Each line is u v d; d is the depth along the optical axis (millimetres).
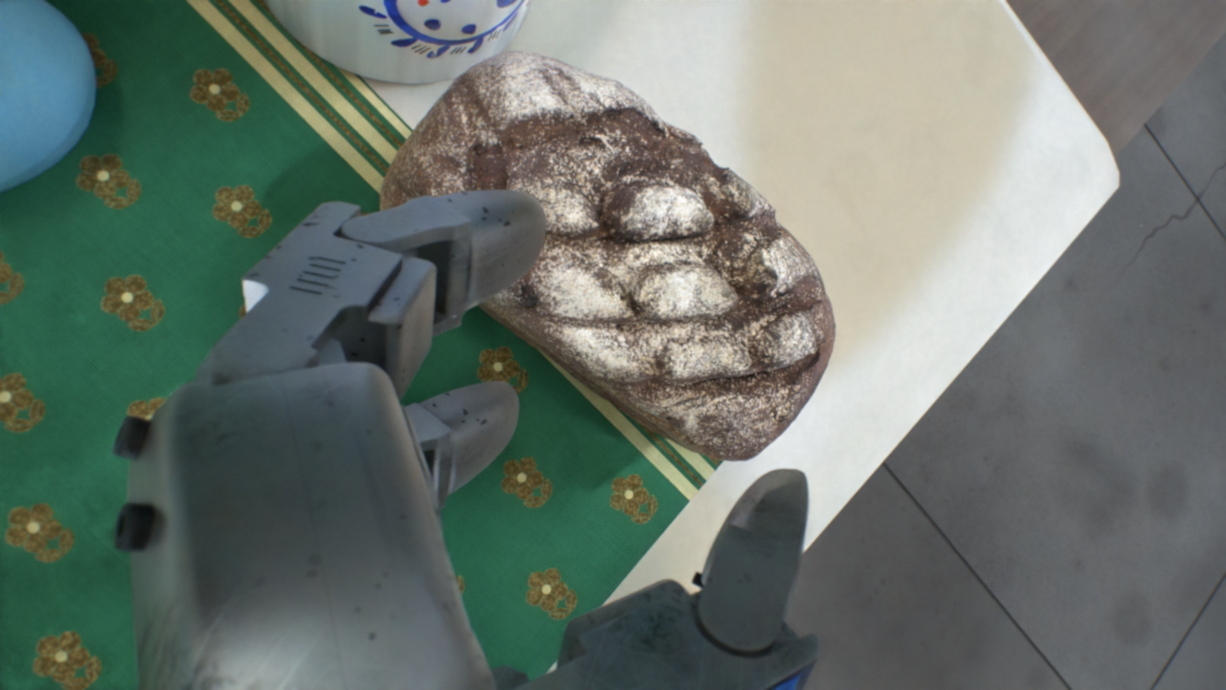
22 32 261
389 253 158
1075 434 1520
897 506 1383
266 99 333
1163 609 1546
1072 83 514
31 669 289
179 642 91
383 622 98
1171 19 549
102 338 306
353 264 152
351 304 142
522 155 266
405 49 319
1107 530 1521
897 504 1383
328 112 340
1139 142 1647
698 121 394
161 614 95
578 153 270
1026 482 1473
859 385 408
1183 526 1582
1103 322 1569
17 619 289
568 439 358
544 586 349
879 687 1338
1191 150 1692
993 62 457
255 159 329
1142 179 1639
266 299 138
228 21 331
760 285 281
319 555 99
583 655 129
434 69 341
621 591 360
